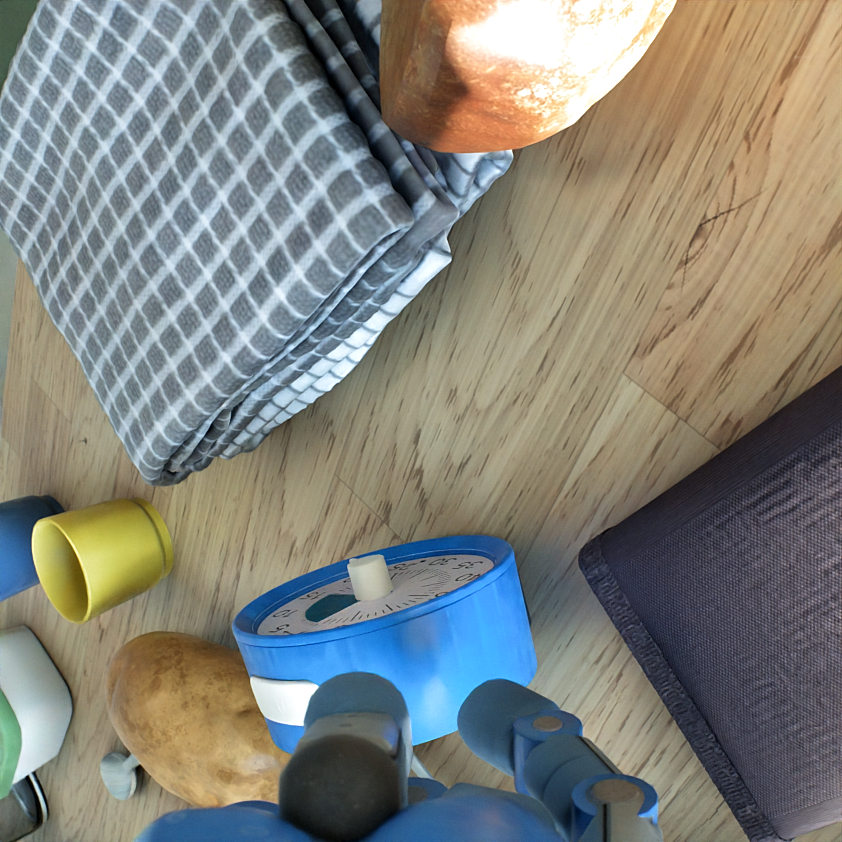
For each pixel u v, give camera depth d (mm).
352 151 281
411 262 309
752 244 270
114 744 621
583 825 213
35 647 648
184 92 315
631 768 346
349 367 373
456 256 339
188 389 339
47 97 346
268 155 295
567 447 329
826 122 248
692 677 299
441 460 369
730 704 292
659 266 290
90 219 354
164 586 526
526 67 218
